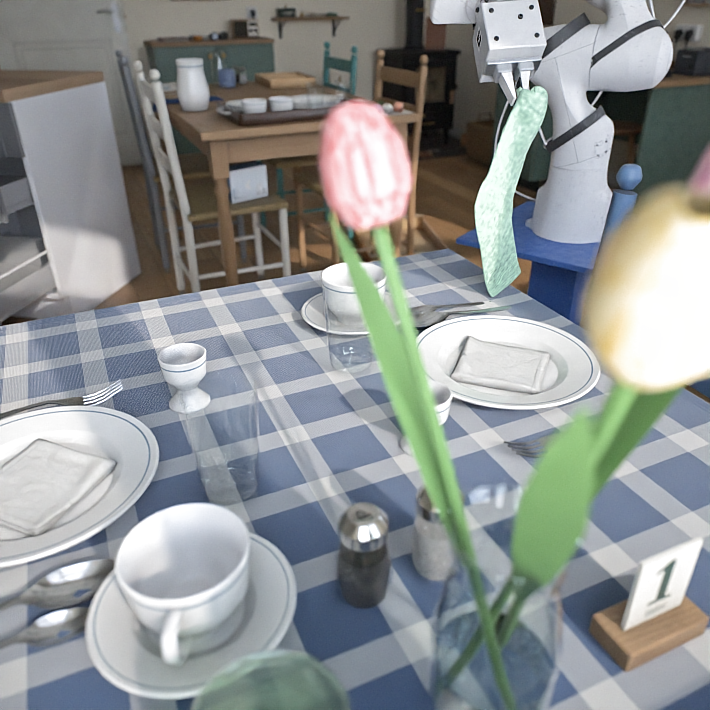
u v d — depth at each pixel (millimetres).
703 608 449
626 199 867
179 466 592
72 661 419
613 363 161
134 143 4839
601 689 397
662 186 3434
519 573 295
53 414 636
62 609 454
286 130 2153
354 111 254
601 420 199
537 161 4028
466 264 1019
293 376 729
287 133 2160
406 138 2381
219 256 3187
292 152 2246
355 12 5253
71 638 429
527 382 698
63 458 589
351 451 608
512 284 2843
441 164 4854
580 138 1198
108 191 2691
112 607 438
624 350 154
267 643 410
